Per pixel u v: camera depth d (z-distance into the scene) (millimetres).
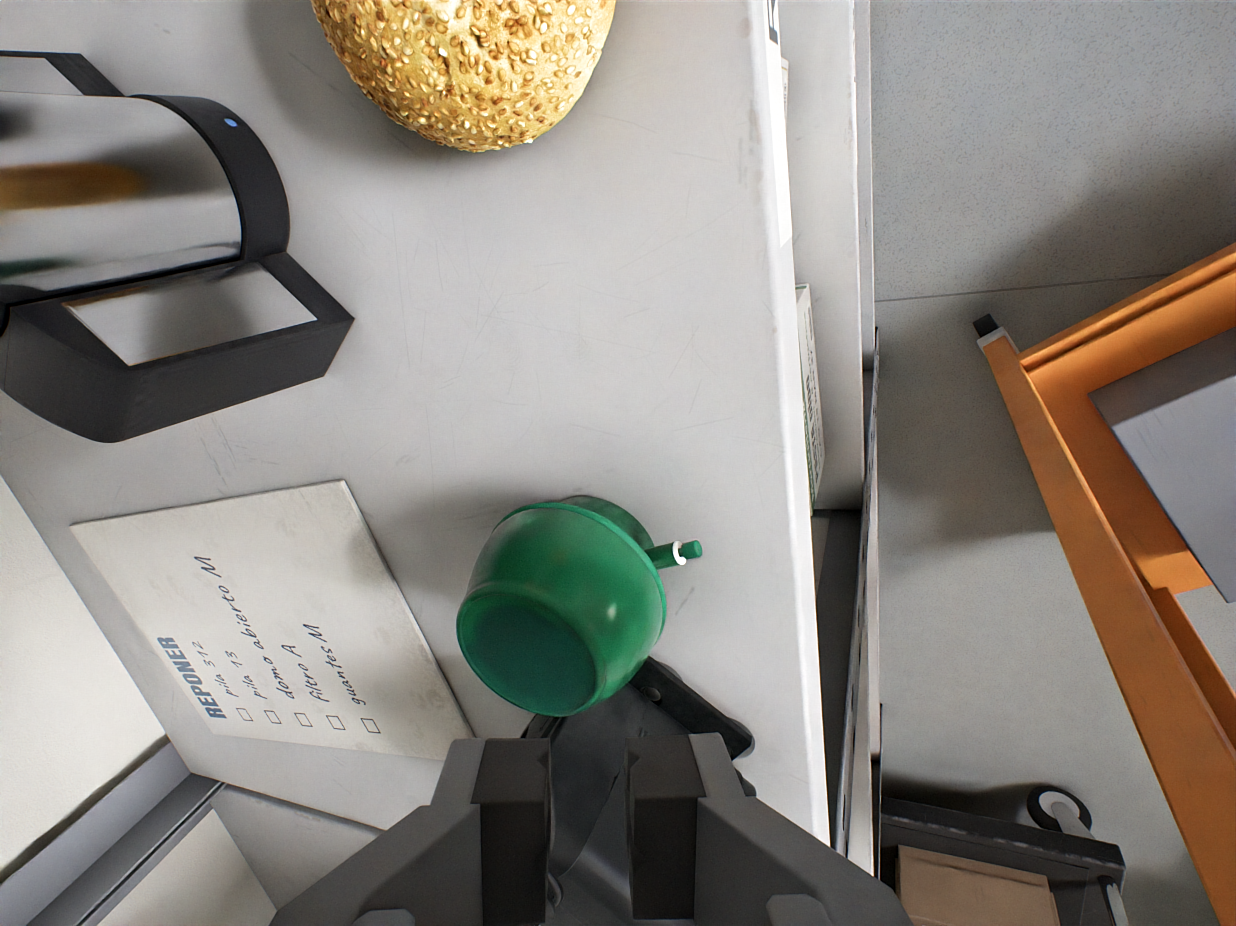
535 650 169
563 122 155
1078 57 778
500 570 167
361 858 70
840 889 66
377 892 65
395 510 239
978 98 828
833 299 510
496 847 82
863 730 694
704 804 80
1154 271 842
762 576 193
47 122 144
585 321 176
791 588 191
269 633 308
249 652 324
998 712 1223
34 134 140
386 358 208
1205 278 668
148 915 427
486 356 194
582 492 203
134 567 328
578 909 182
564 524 174
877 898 65
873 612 1086
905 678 1265
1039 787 1251
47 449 312
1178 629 746
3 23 204
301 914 62
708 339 166
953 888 1146
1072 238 857
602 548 170
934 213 901
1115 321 711
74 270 147
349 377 218
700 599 205
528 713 265
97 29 192
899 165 891
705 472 184
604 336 176
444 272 186
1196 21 732
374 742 318
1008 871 1157
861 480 569
